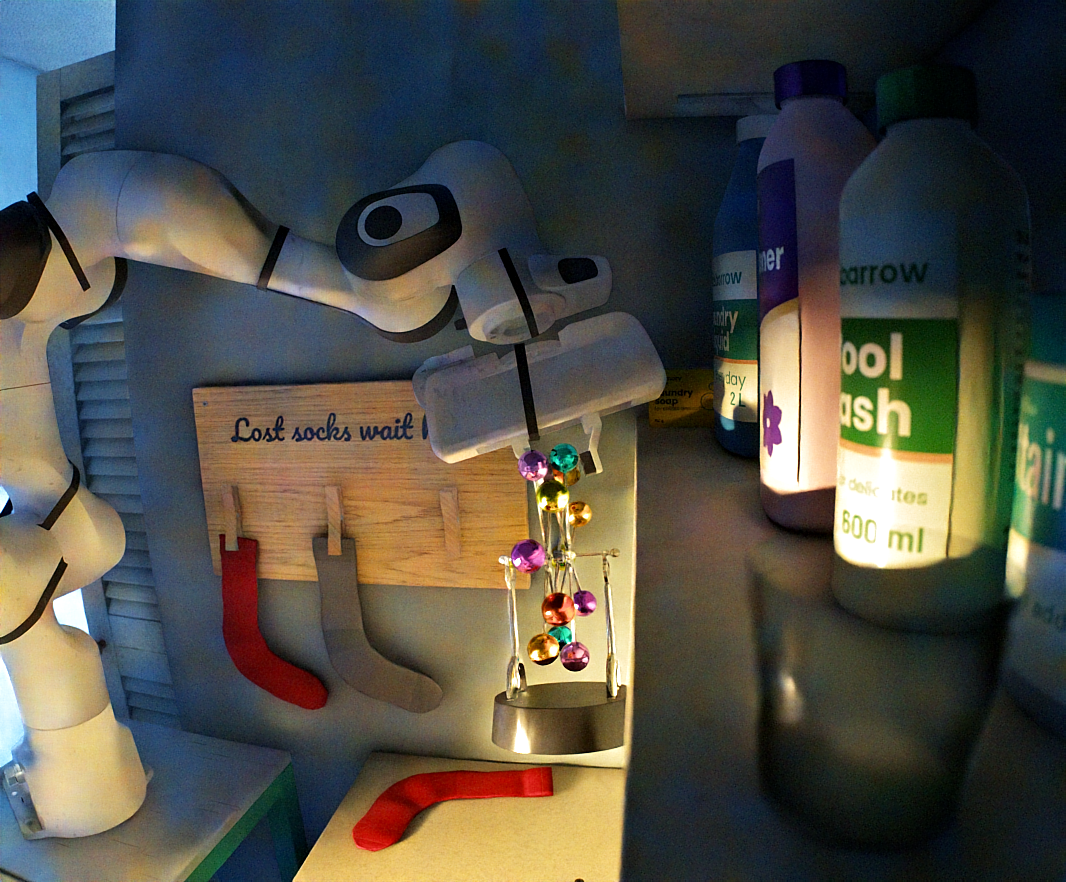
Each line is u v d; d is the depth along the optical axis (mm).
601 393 585
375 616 938
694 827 158
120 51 873
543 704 517
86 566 758
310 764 1001
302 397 888
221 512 936
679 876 142
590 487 859
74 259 643
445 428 590
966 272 220
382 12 806
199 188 623
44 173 1100
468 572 887
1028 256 226
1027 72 390
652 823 161
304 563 926
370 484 890
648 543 375
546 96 792
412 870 730
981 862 133
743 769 179
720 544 366
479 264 594
